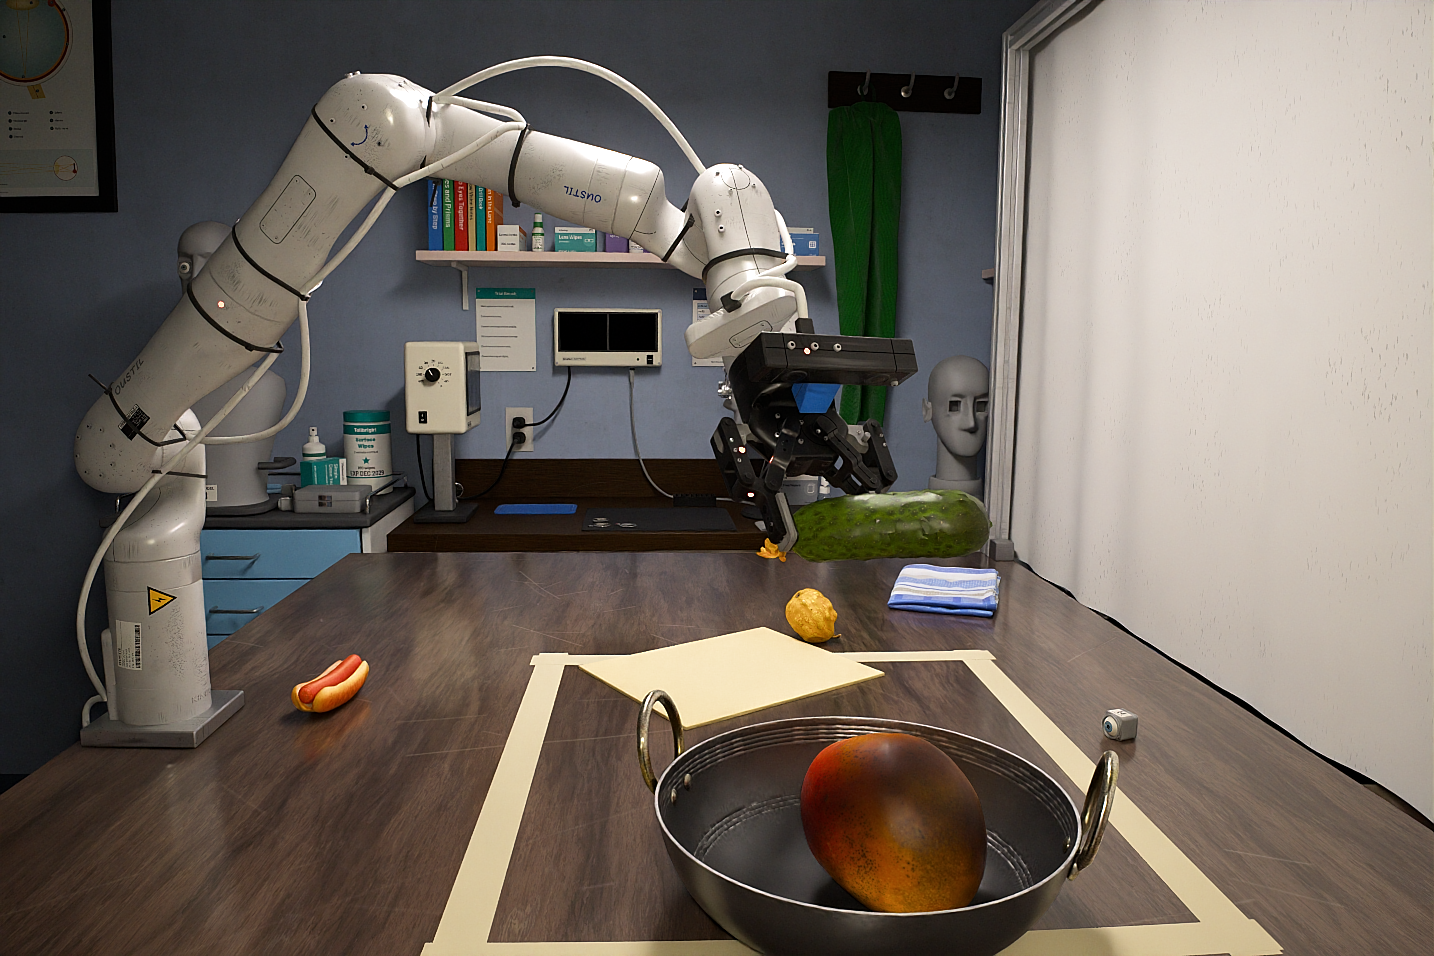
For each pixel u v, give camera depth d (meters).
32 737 2.514
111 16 2.289
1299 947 0.652
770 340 0.662
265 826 0.811
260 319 0.873
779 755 0.828
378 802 0.861
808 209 2.496
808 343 0.673
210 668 1.199
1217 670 1.176
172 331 0.879
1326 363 0.969
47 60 2.280
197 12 2.306
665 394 2.530
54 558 2.455
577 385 2.508
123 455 0.914
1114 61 1.443
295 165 0.813
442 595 1.565
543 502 2.446
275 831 0.803
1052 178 1.686
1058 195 1.661
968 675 1.214
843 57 2.450
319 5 2.328
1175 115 1.264
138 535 0.948
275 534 1.986
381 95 0.787
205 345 0.875
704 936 0.672
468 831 0.813
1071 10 1.541
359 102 0.787
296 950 0.644
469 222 2.261
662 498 2.527
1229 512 1.155
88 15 2.274
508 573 1.717
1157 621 1.323
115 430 0.910
